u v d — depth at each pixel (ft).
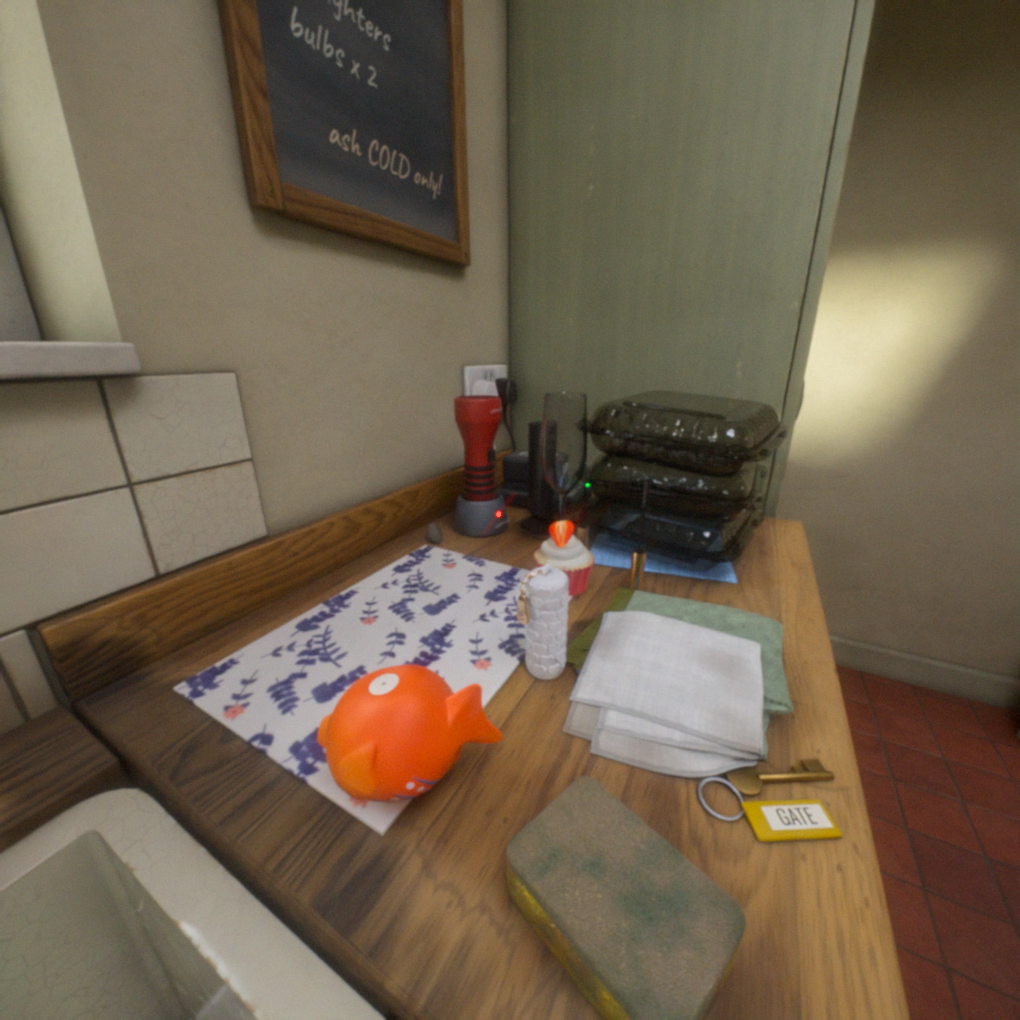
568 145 2.358
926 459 4.551
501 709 1.102
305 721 1.052
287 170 1.411
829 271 4.489
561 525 1.604
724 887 0.723
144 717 1.074
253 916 0.718
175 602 1.295
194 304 1.270
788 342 2.146
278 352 1.520
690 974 0.543
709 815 0.841
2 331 1.296
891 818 3.668
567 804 0.760
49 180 1.085
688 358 2.386
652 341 2.449
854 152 4.131
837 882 0.726
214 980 0.687
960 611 4.782
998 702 4.804
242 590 1.475
